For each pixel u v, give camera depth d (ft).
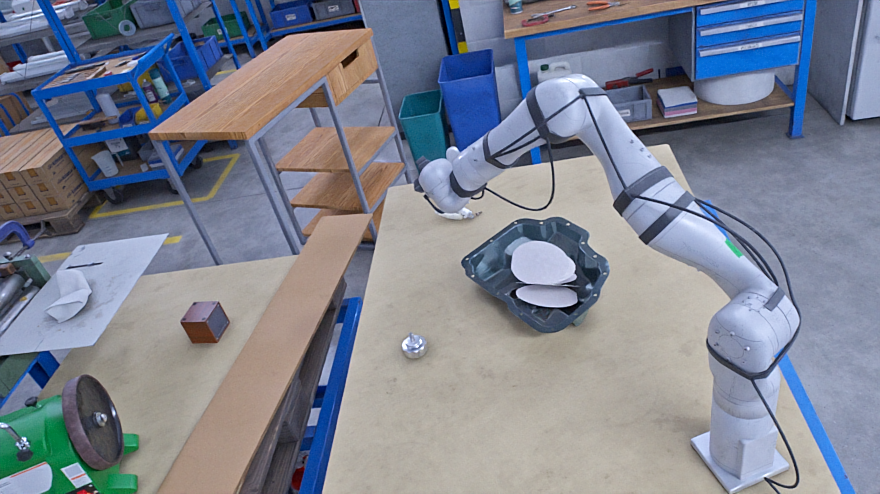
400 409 4.249
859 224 9.034
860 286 8.104
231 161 15.062
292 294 6.563
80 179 14.056
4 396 5.541
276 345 5.974
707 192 10.365
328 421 5.805
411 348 4.585
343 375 6.299
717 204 10.060
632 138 3.149
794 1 9.744
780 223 9.395
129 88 15.366
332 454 4.061
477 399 4.189
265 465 4.960
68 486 4.583
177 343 6.354
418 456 3.922
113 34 14.575
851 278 8.245
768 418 3.114
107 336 6.681
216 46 15.866
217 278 7.147
